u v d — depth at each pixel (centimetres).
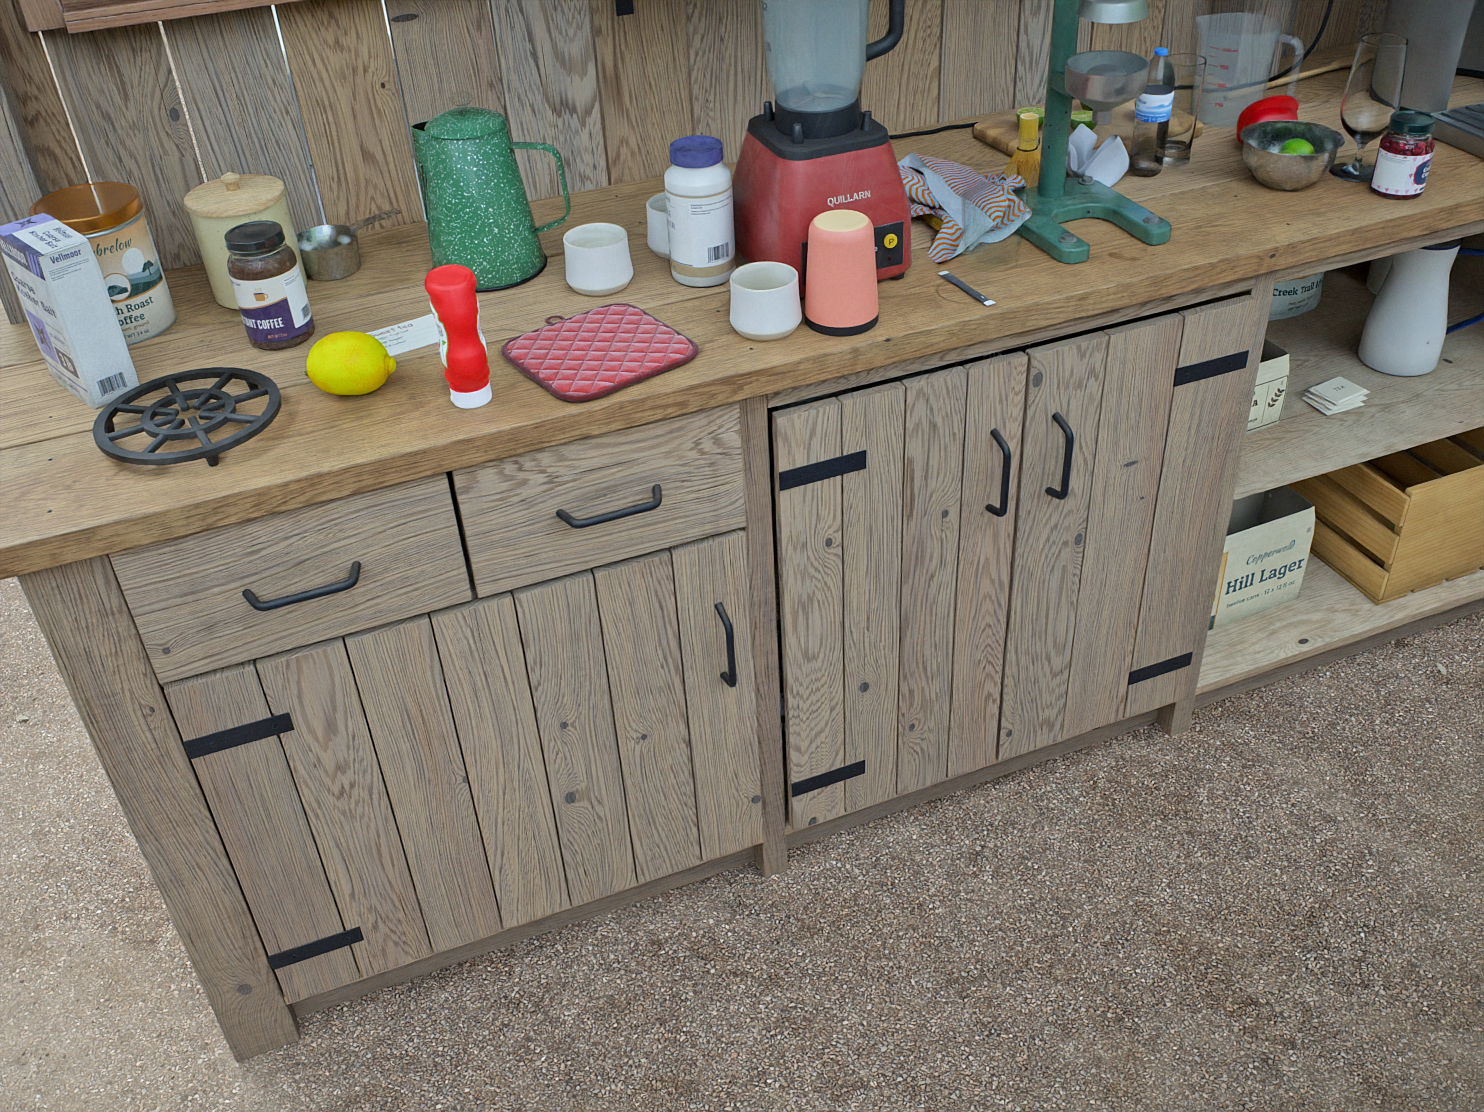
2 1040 198.9
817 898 213.2
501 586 165.2
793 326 165.9
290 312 167.4
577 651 175.1
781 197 168.0
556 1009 199.1
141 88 177.8
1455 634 256.1
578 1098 187.6
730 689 189.0
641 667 180.6
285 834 173.1
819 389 169.6
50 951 211.3
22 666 266.4
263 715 162.2
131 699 156.4
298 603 155.9
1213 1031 191.7
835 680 195.9
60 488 146.6
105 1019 201.0
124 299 169.7
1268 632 243.5
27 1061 195.9
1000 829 222.8
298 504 148.1
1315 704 242.8
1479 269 258.2
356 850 179.0
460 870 188.0
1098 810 225.2
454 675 169.7
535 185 204.7
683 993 200.3
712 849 205.4
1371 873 212.5
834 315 164.9
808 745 201.1
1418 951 200.7
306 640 158.9
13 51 170.2
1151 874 214.2
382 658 164.3
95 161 180.4
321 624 158.5
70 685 152.6
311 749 167.5
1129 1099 184.0
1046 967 201.3
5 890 221.4
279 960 183.9
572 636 173.5
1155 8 228.7
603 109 202.4
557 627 171.8
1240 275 182.1
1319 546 258.2
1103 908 209.3
